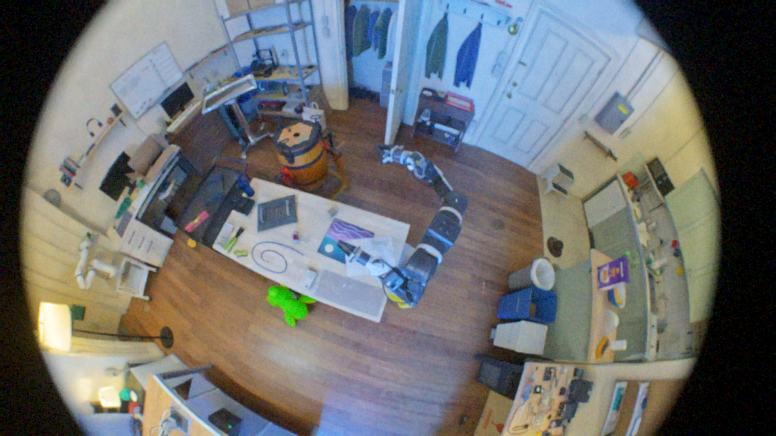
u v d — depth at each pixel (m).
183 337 1.473
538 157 2.217
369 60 2.558
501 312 1.633
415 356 1.564
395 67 1.290
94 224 0.978
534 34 0.968
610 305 0.828
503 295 1.774
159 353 1.279
